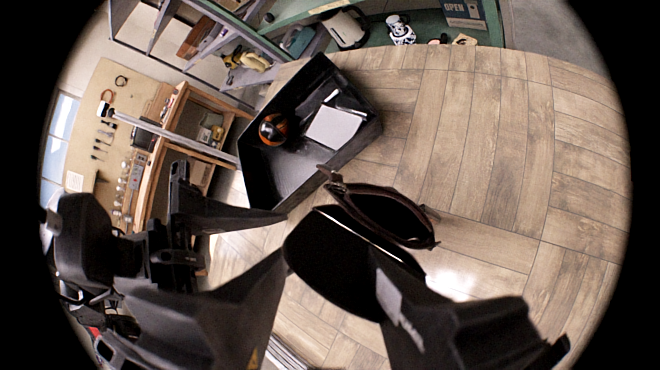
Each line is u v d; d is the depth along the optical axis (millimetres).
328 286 101
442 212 388
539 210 282
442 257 368
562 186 259
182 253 133
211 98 1911
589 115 223
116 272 94
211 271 785
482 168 360
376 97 530
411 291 76
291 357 465
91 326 120
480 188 356
